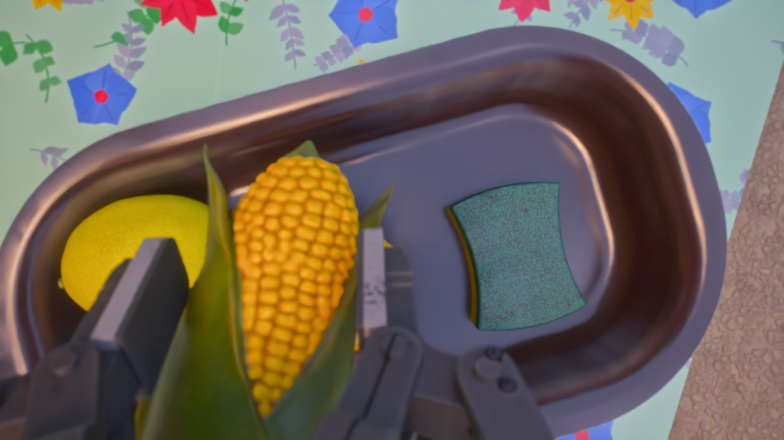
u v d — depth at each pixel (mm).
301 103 278
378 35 349
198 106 345
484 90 313
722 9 358
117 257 266
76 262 268
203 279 140
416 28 350
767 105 358
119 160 275
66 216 281
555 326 348
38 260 278
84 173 274
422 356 106
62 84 342
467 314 346
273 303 136
